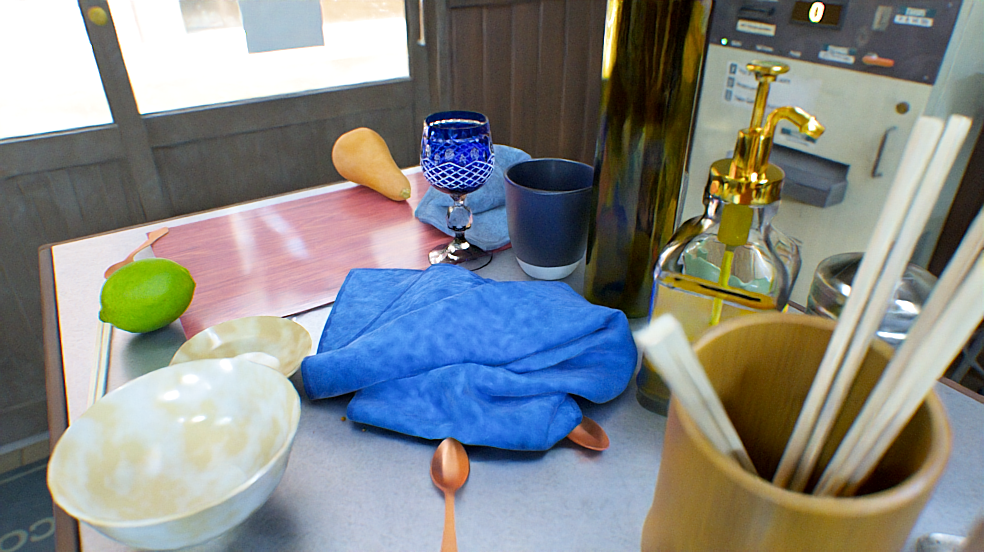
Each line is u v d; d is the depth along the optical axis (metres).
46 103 5.088
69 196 1.505
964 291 0.216
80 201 1.519
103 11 1.381
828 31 1.602
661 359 0.179
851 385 0.271
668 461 0.259
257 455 0.369
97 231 1.569
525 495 0.365
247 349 0.476
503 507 0.358
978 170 1.737
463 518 0.351
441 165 0.533
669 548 0.267
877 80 1.536
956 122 0.227
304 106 1.751
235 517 0.307
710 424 0.226
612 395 0.423
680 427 0.243
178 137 1.610
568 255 0.552
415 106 1.935
